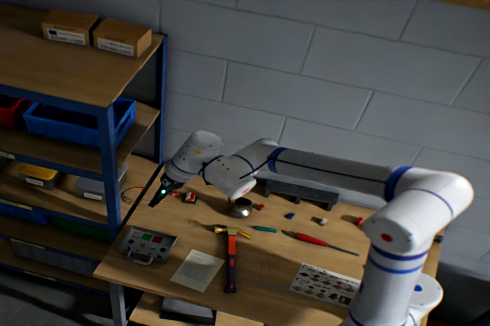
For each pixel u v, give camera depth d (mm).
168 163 1895
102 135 1818
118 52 1866
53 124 2030
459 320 3034
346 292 2177
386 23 1687
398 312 1688
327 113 2055
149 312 2810
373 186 1572
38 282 3106
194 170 1837
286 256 2270
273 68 1951
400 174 1516
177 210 2394
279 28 1808
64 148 2092
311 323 2088
